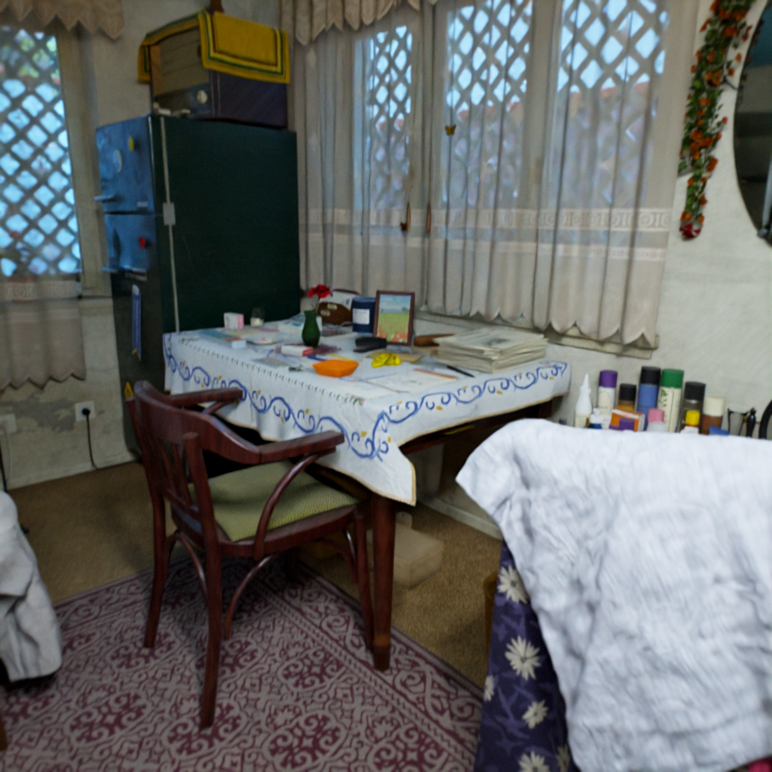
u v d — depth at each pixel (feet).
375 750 4.893
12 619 5.039
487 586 5.673
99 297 9.944
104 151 8.941
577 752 3.189
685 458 2.903
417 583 7.094
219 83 8.268
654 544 2.898
